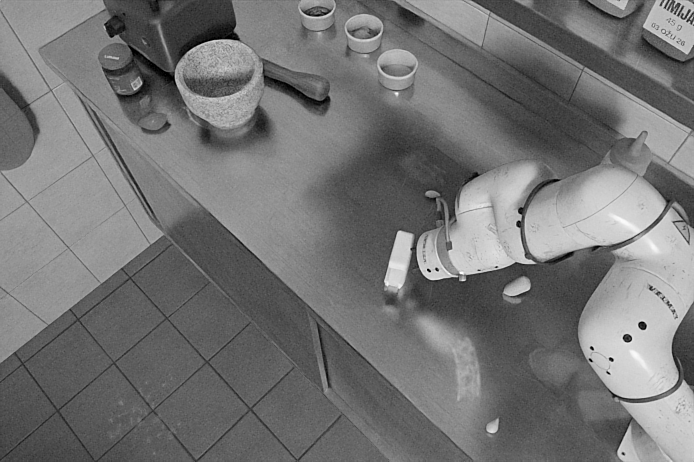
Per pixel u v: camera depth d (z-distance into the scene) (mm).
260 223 1026
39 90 1336
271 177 1075
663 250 557
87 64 1231
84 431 1710
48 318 1854
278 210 1039
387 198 1047
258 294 1347
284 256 993
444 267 826
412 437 1246
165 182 1288
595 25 616
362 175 1073
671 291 543
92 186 1645
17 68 1263
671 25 564
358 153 1098
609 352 536
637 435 810
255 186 1065
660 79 576
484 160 1085
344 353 1196
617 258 594
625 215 557
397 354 904
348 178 1070
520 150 1095
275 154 1101
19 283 1666
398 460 1505
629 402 553
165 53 1143
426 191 1053
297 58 1225
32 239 1601
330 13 1237
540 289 953
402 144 1107
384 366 895
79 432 1709
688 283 552
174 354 1822
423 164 1083
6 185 1429
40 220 1580
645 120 985
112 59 1112
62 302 1857
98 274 1904
